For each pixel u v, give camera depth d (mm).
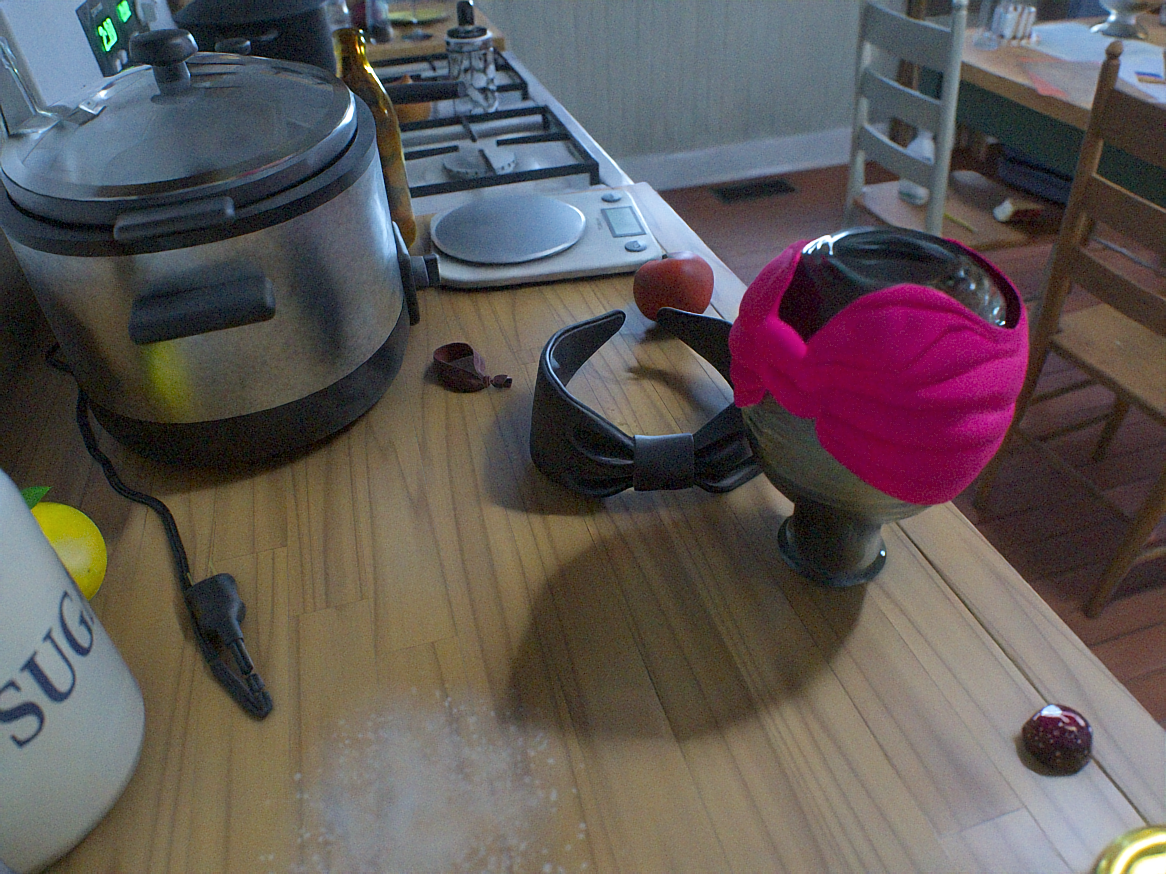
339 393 533
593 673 404
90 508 513
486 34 1112
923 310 319
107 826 349
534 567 461
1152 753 358
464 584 453
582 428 478
